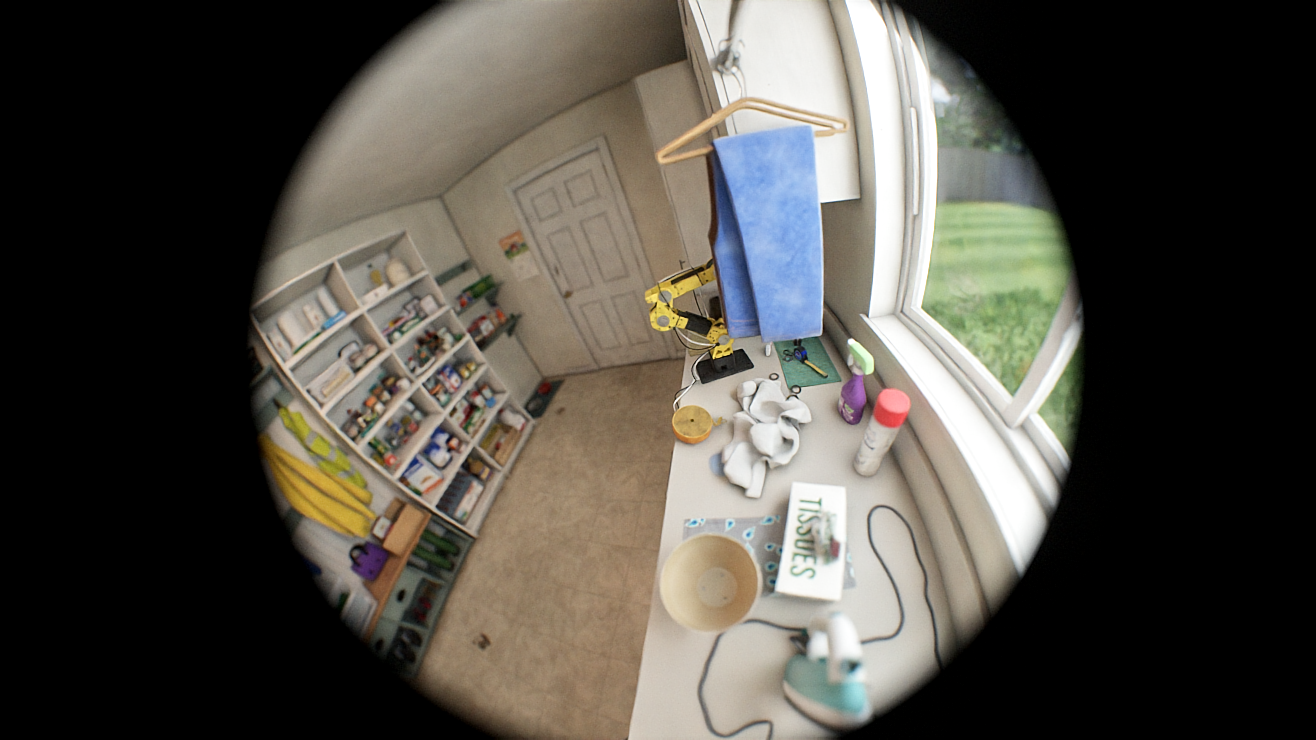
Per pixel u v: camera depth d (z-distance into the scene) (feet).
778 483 1.934
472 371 6.352
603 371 9.660
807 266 1.792
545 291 8.076
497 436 7.189
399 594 2.746
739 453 2.131
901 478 1.547
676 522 1.924
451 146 3.878
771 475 2.011
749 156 1.420
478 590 3.908
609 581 3.878
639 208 6.236
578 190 6.117
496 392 7.374
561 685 2.377
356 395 3.845
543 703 2.092
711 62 1.319
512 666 2.613
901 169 1.326
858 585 1.133
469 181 5.988
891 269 1.800
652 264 7.131
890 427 1.339
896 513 1.365
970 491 0.879
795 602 1.205
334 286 3.206
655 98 3.273
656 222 6.410
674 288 2.608
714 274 2.522
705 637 1.183
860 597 1.070
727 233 1.880
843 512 1.360
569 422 7.855
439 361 5.205
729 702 0.813
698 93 3.115
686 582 1.444
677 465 2.374
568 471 6.285
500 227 6.858
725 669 0.988
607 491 5.542
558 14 1.725
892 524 1.331
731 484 2.063
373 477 3.819
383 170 2.988
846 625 0.641
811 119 1.353
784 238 1.705
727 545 1.472
